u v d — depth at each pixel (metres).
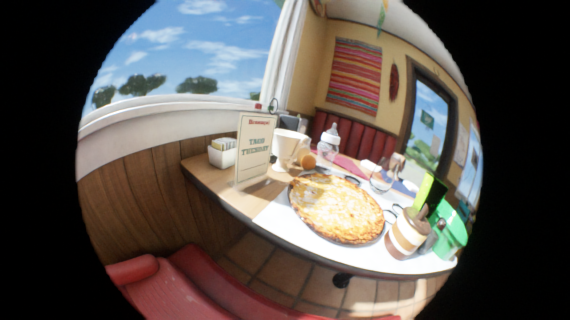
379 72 0.848
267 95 0.696
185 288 0.134
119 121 0.094
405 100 0.793
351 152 1.178
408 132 0.880
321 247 0.159
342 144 1.209
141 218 0.201
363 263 0.126
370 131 1.054
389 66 0.749
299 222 0.204
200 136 0.360
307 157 0.393
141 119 0.161
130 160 0.162
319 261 0.155
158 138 0.224
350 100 1.134
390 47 0.609
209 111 0.345
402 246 0.112
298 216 0.201
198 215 0.441
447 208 0.143
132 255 0.128
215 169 0.310
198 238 0.461
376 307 0.266
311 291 0.531
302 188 0.290
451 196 0.501
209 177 0.272
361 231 0.181
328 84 1.194
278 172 0.364
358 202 0.267
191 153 0.349
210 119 0.361
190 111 0.286
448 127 0.482
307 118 1.307
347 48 0.908
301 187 0.293
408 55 0.501
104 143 0.070
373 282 0.507
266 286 0.550
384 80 0.858
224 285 0.242
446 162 0.581
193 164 0.306
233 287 0.245
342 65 1.028
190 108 0.259
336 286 0.547
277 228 0.185
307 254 0.161
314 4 0.389
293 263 0.742
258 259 0.733
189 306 0.094
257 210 0.215
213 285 0.229
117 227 0.103
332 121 1.212
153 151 0.226
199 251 0.325
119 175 0.131
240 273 0.601
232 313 0.158
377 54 0.756
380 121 1.042
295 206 0.219
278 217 0.207
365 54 0.838
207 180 0.259
